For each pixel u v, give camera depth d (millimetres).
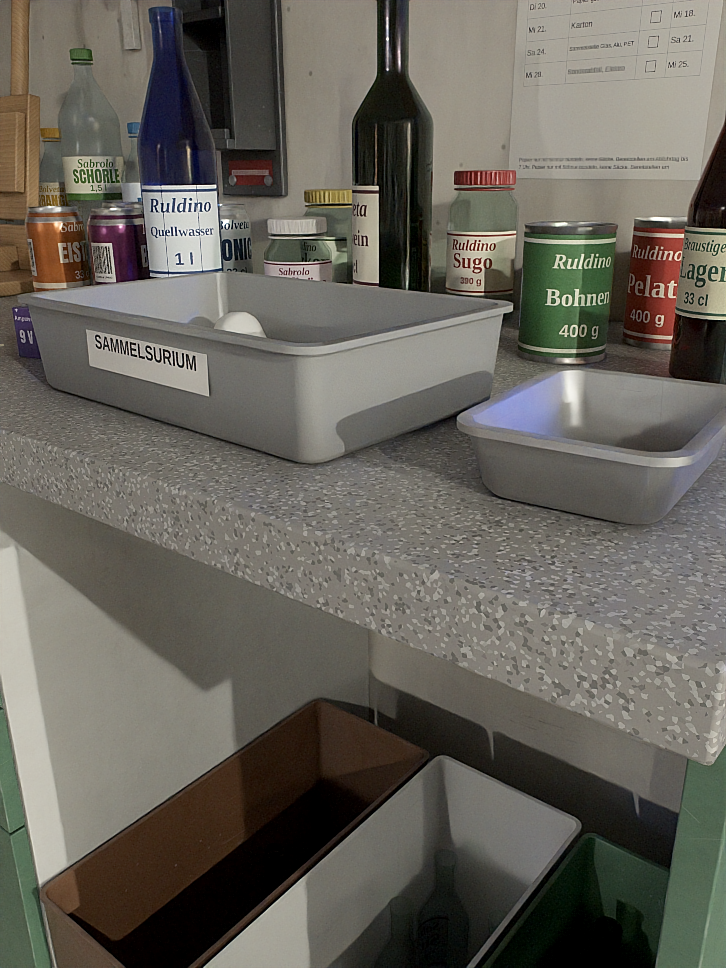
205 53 1115
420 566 353
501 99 921
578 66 859
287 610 1124
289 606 1126
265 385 466
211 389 501
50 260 991
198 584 986
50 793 884
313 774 1227
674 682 291
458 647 349
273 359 454
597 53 844
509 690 1148
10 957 967
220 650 1039
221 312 753
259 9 1049
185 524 446
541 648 322
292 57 1080
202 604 998
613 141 858
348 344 446
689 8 781
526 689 333
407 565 355
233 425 498
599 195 883
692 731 292
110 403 588
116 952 987
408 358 498
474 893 1111
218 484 446
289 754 1172
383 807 998
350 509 412
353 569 375
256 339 452
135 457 489
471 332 540
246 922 850
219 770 1065
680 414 481
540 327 705
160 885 1023
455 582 341
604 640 304
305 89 1081
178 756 1022
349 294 653
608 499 384
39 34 1385
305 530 390
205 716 1044
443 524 393
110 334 555
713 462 472
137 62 1259
